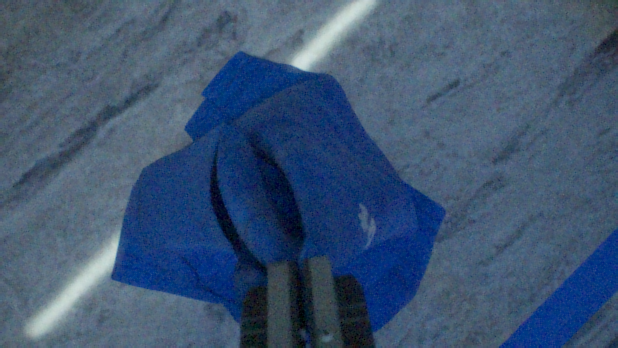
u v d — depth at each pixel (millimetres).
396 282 321
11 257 321
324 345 109
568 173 341
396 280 321
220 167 199
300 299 137
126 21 313
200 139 270
